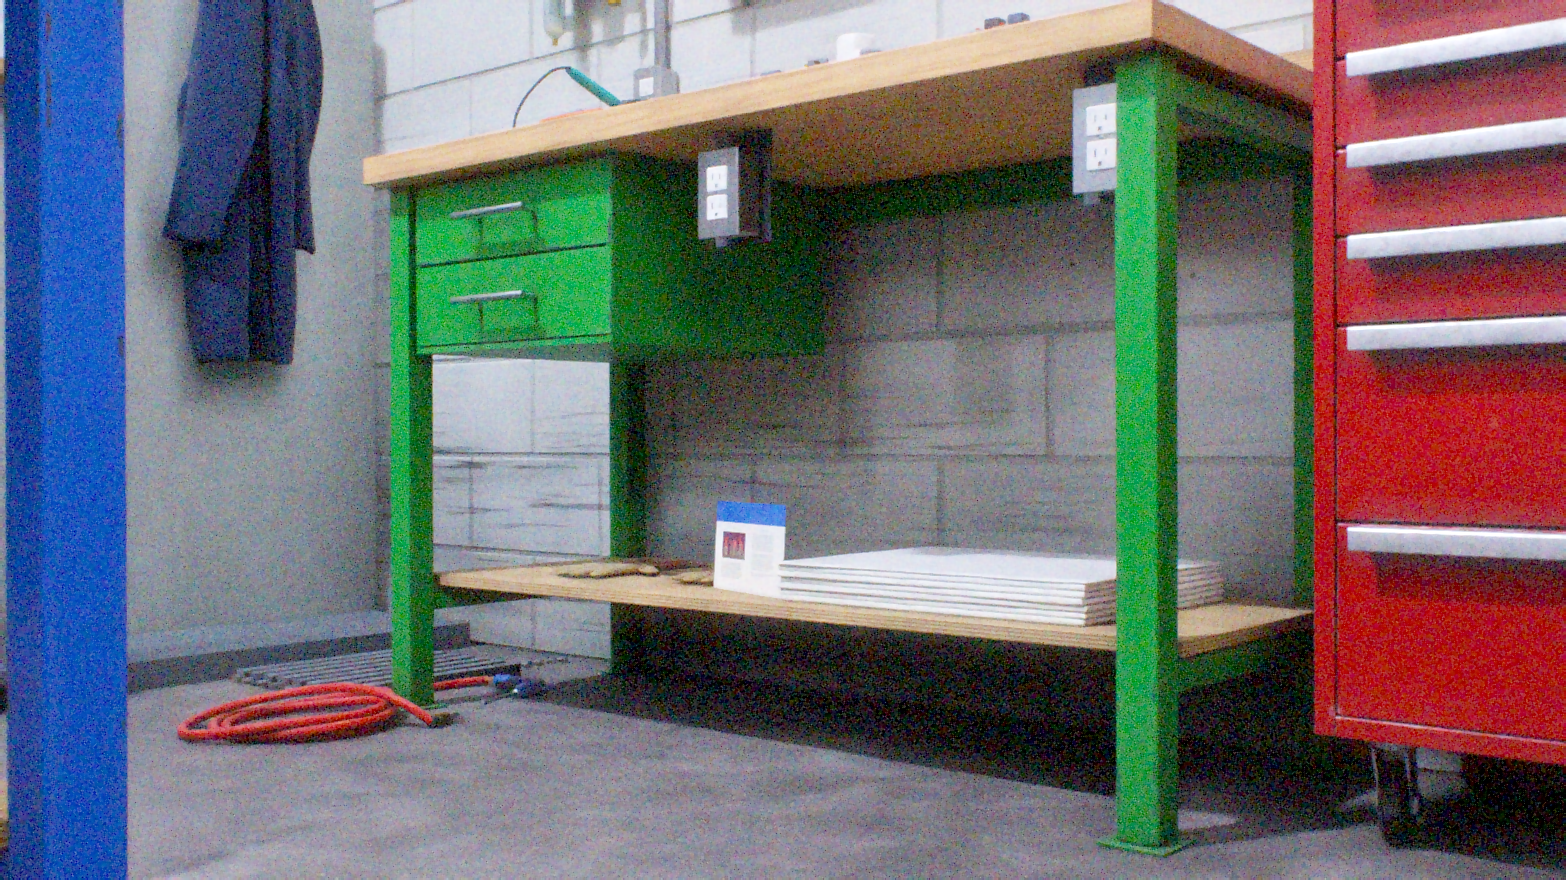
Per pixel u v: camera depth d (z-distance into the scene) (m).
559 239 2.257
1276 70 1.829
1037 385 2.379
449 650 3.197
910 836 1.698
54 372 0.869
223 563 3.229
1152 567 1.631
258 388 3.291
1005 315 2.417
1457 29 1.532
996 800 1.864
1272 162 2.058
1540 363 1.483
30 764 0.875
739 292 2.394
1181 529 2.225
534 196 2.293
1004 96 1.858
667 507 2.907
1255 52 1.783
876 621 1.945
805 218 2.517
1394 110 1.572
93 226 0.886
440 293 2.443
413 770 2.043
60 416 0.872
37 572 0.868
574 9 3.071
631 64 2.966
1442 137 1.509
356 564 3.477
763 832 1.717
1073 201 2.337
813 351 2.533
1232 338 2.173
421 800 1.874
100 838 0.889
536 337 2.292
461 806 1.843
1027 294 2.391
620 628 2.872
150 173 3.108
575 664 2.994
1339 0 1.608
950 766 2.057
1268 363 2.139
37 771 0.869
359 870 1.571
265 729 2.208
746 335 2.407
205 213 3.050
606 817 1.787
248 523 3.273
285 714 2.461
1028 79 1.770
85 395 0.882
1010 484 2.413
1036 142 2.150
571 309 2.241
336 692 2.402
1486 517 1.516
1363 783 1.949
